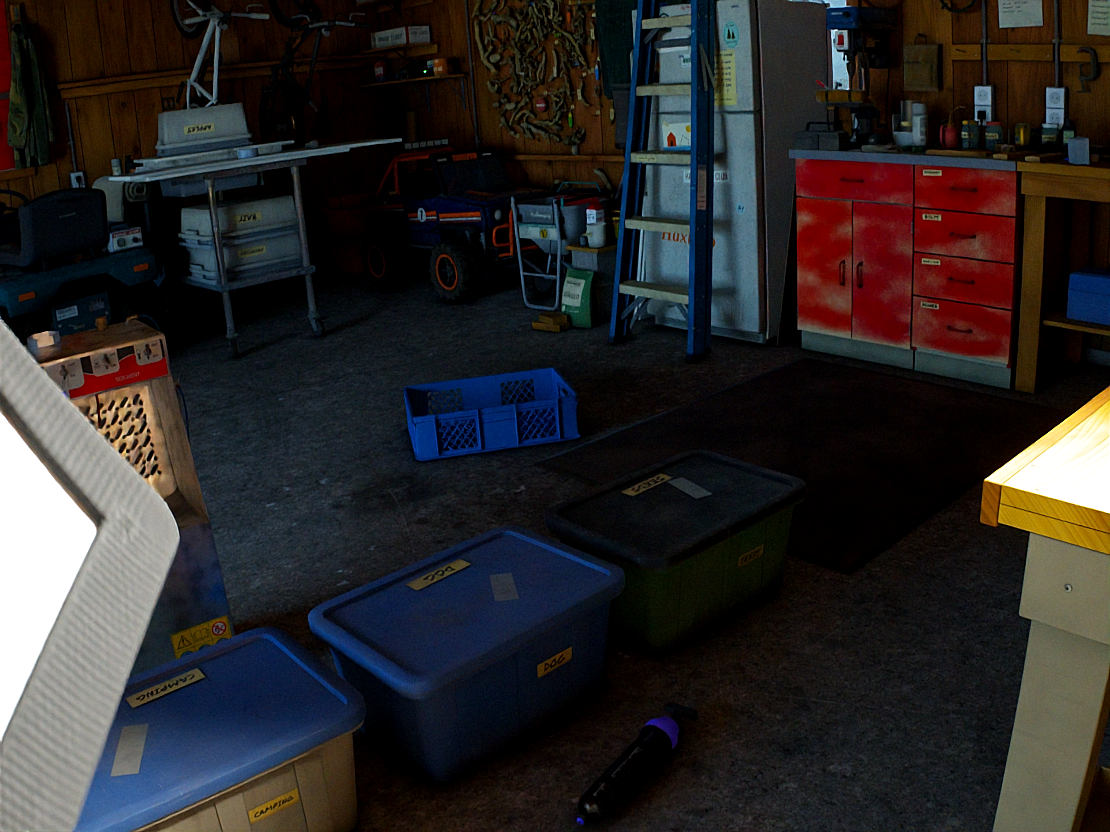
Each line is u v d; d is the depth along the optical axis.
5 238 5.178
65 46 5.932
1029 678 0.903
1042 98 3.916
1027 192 3.506
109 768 1.498
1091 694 0.853
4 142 5.817
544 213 5.554
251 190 7.074
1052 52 3.796
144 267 4.931
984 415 3.543
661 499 2.400
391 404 4.186
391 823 1.746
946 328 3.905
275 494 3.313
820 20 4.469
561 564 2.114
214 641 2.129
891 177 3.942
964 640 2.166
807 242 4.357
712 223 4.414
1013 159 3.557
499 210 5.858
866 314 4.223
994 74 4.052
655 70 4.611
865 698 2.002
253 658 1.817
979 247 3.726
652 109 4.697
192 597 2.076
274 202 5.242
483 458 3.509
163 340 1.999
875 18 4.132
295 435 3.888
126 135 6.359
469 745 1.859
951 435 3.377
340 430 3.908
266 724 1.613
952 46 4.143
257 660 1.810
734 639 2.273
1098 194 3.290
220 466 3.607
